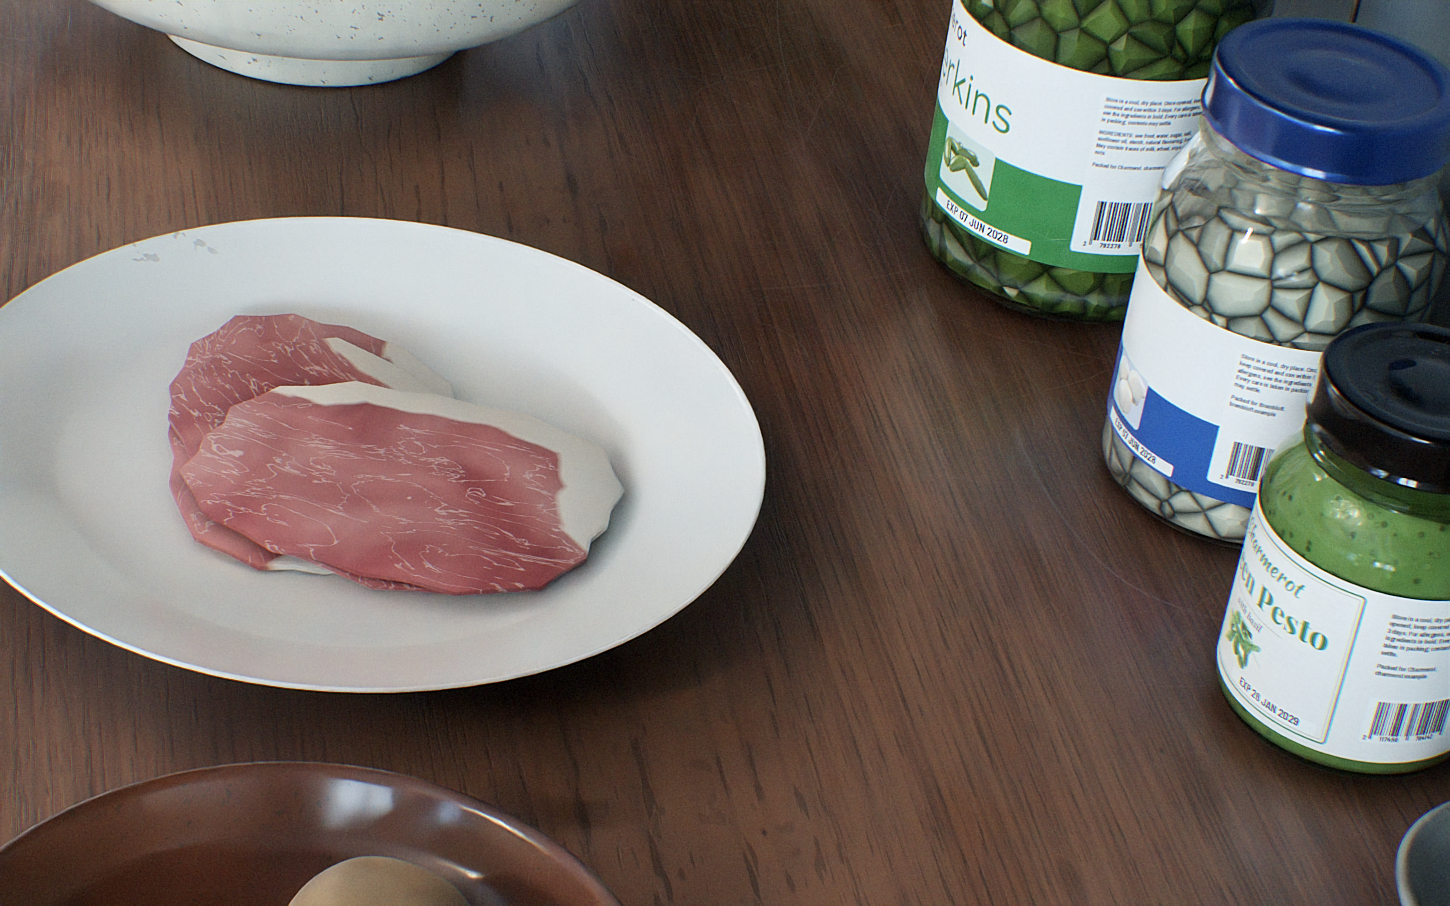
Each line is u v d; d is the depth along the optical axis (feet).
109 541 2.272
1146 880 2.123
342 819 1.981
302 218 2.612
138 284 2.524
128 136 2.816
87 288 2.500
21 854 1.888
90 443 2.373
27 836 1.894
